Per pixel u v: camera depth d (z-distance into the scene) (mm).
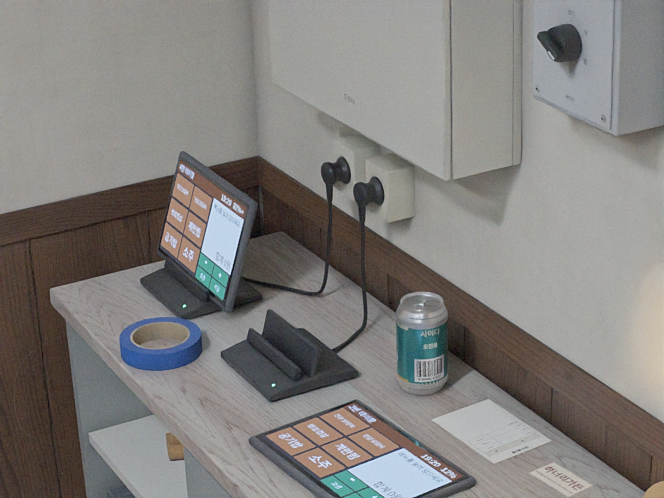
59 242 2518
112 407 2545
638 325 1838
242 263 2284
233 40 2546
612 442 1939
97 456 2562
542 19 1740
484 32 1881
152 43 2478
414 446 1976
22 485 2635
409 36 1921
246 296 2364
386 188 2200
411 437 1997
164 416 2103
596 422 1960
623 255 1834
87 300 2398
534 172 1955
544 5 1731
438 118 1906
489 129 1934
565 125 1877
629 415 1885
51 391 2602
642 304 1822
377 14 1975
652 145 1742
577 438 2005
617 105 1667
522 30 1908
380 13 1968
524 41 1910
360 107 2067
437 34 1865
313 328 2298
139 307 2373
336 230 2447
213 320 2329
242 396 2125
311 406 2097
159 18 2469
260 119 2604
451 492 1890
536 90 1779
